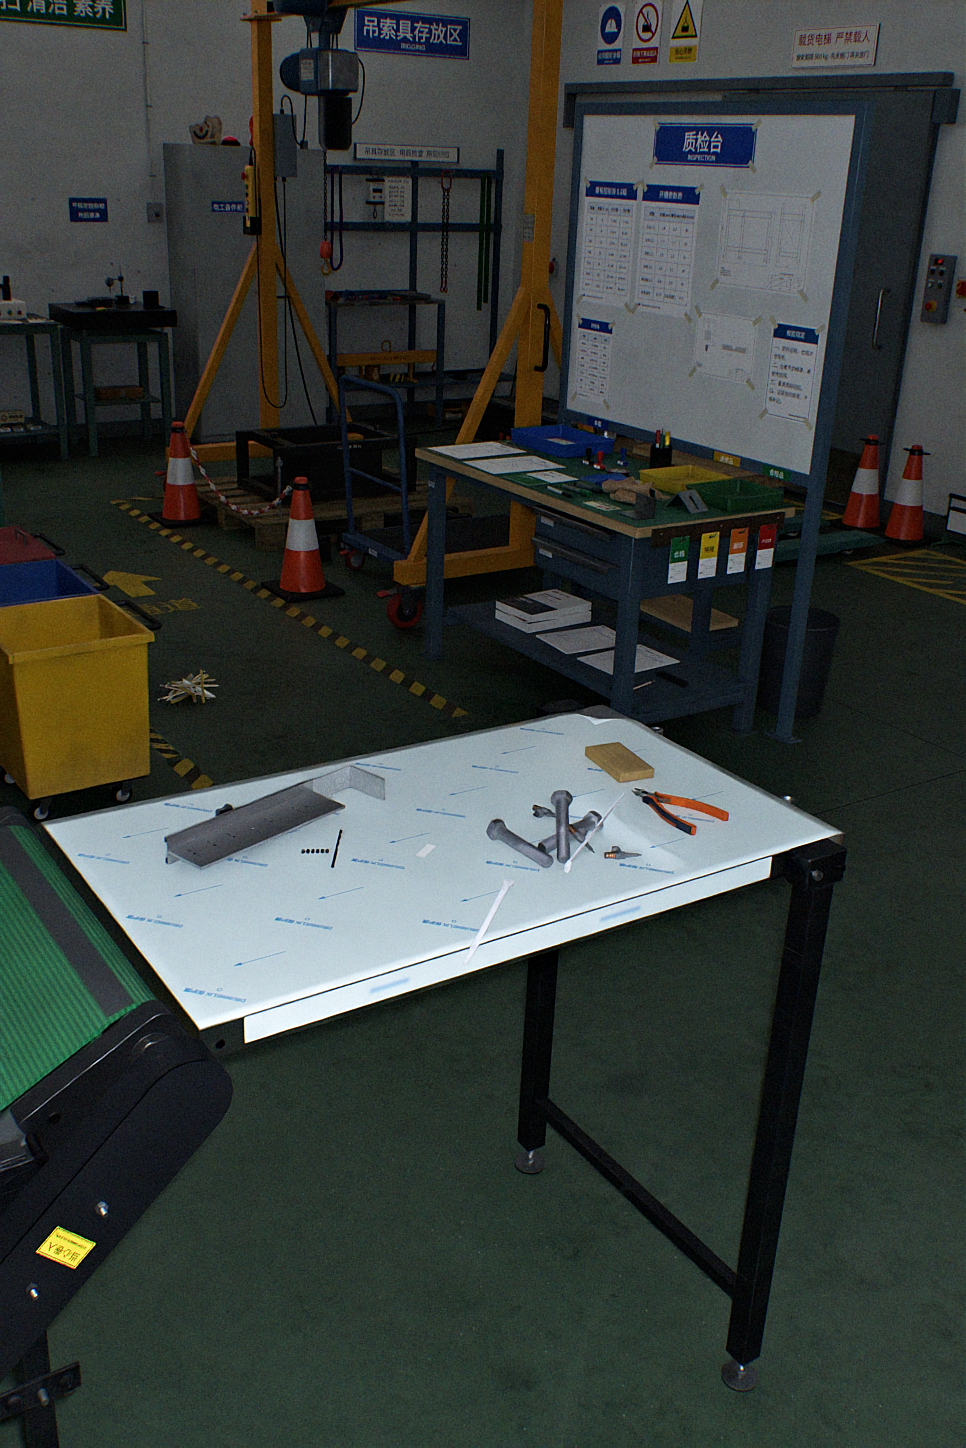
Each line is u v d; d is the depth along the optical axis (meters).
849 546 6.978
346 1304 2.337
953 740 4.776
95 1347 2.234
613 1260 2.454
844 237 4.112
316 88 6.449
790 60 7.797
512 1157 2.697
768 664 4.887
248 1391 2.166
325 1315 2.314
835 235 4.153
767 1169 2.043
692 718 4.873
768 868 1.851
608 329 5.117
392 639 5.541
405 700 4.929
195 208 8.467
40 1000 1.479
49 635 4.122
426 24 9.333
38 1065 1.401
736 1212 2.579
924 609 6.202
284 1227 2.499
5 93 8.088
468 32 9.517
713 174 4.528
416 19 9.284
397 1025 3.091
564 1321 2.321
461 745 2.149
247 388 9.050
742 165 4.414
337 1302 2.341
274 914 1.649
